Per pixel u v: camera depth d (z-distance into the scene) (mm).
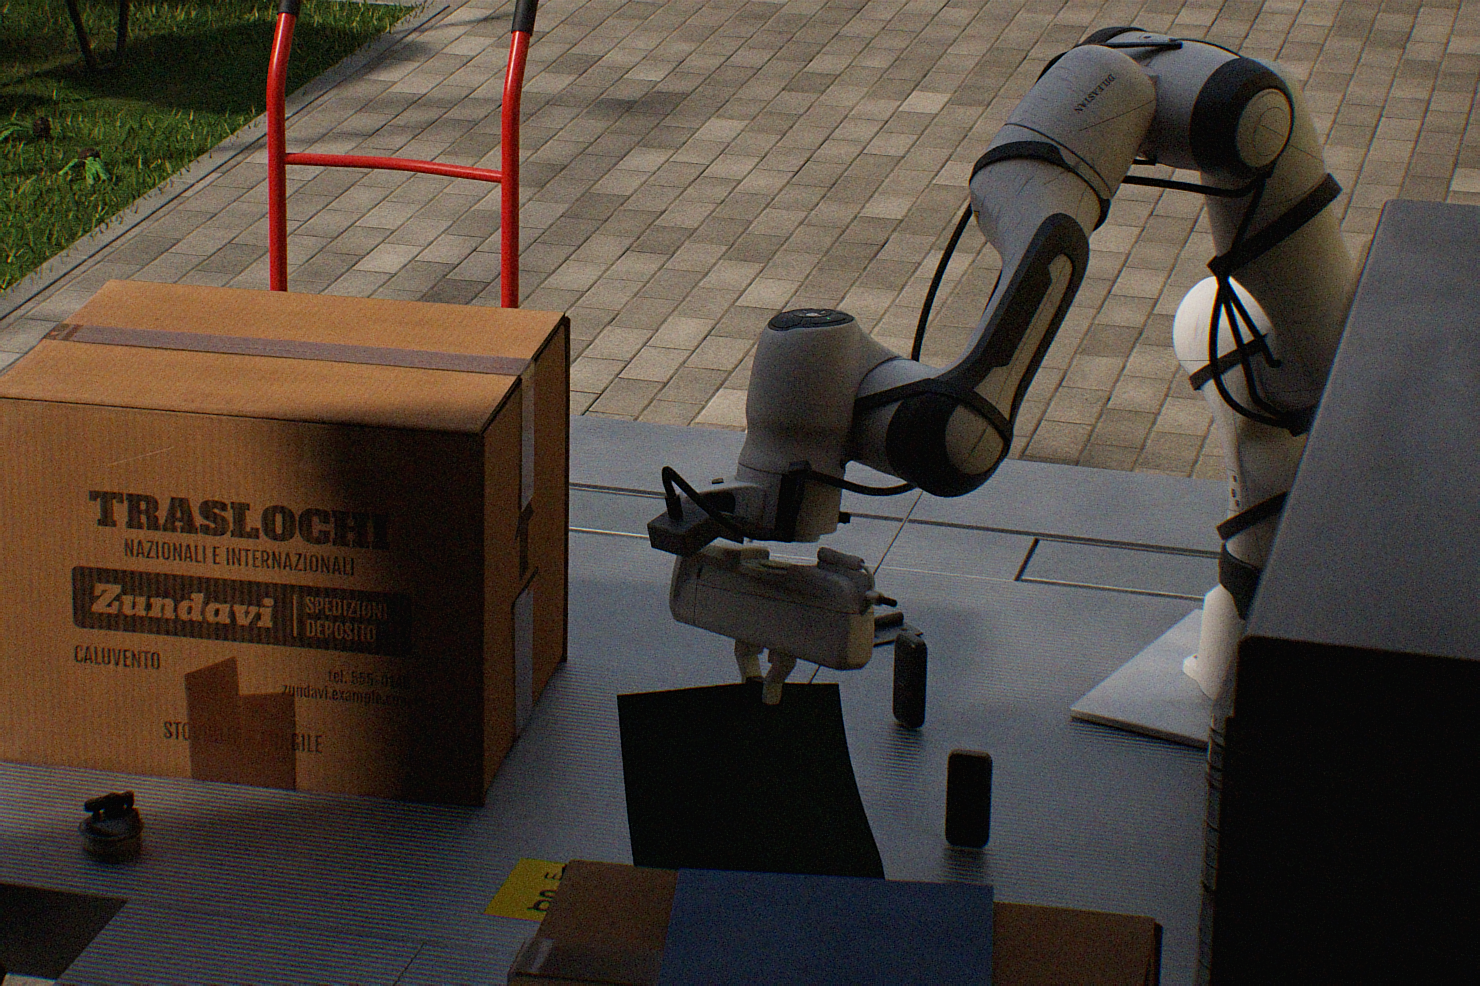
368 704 3419
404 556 3373
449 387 3438
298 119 9049
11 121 8830
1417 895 1568
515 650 3518
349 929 3199
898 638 3590
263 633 3420
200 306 3655
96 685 3467
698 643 3793
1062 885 3293
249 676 3435
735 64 9607
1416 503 1709
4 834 3363
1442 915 1568
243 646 3427
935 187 8557
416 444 3341
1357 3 10331
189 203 8364
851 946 2510
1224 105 3284
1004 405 3163
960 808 3345
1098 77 3273
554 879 3291
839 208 8388
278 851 3337
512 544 3489
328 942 3176
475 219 8273
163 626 3438
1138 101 3280
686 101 9252
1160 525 4120
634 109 9174
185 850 3337
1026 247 3203
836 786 3251
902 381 3179
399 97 9256
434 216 8291
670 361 7371
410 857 3329
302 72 9477
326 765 3444
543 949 2511
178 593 3425
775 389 3166
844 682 3705
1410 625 1573
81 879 3281
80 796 3439
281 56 5404
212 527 3401
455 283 7832
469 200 8413
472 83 9393
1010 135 3274
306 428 3358
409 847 3348
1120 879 3305
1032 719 3627
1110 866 3329
